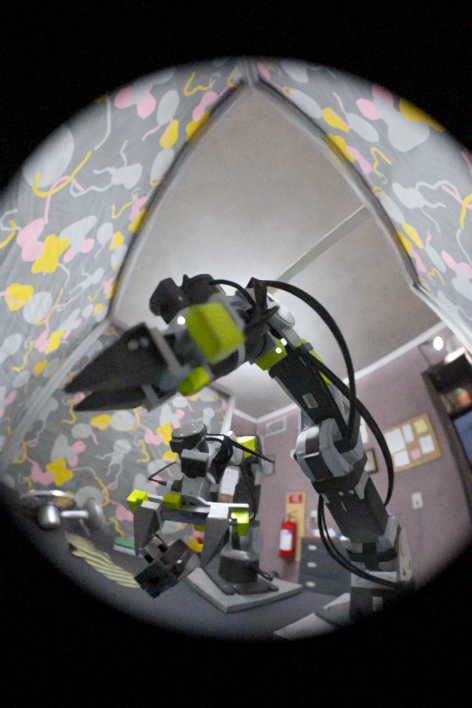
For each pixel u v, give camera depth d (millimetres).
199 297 208
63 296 337
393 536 142
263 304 216
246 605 166
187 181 985
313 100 174
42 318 293
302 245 1238
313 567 834
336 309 1558
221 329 98
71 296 373
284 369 265
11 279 156
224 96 215
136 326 105
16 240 129
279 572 1205
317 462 191
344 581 630
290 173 908
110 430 567
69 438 447
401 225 341
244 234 1234
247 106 615
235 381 2438
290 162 858
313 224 1122
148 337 112
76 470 411
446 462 877
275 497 1941
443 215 176
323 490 191
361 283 1357
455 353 939
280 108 238
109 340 729
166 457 662
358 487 172
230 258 1372
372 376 1910
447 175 111
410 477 1043
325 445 191
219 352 93
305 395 268
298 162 850
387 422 1493
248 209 1107
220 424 930
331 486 184
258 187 997
